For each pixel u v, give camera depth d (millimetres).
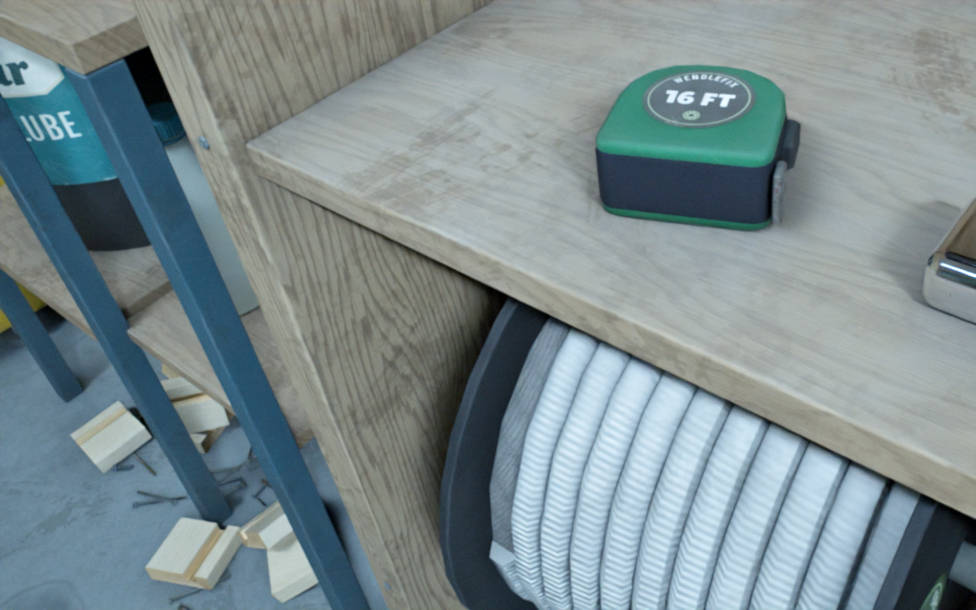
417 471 686
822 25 519
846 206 387
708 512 486
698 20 539
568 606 579
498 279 389
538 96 485
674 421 511
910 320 332
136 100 537
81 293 818
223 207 513
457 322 668
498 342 543
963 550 559
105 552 1023
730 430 493
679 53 509
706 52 507
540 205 408
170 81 464
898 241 366
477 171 434
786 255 366
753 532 473
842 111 446
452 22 568
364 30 516
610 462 521
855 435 301
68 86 833
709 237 379
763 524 472
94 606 971
